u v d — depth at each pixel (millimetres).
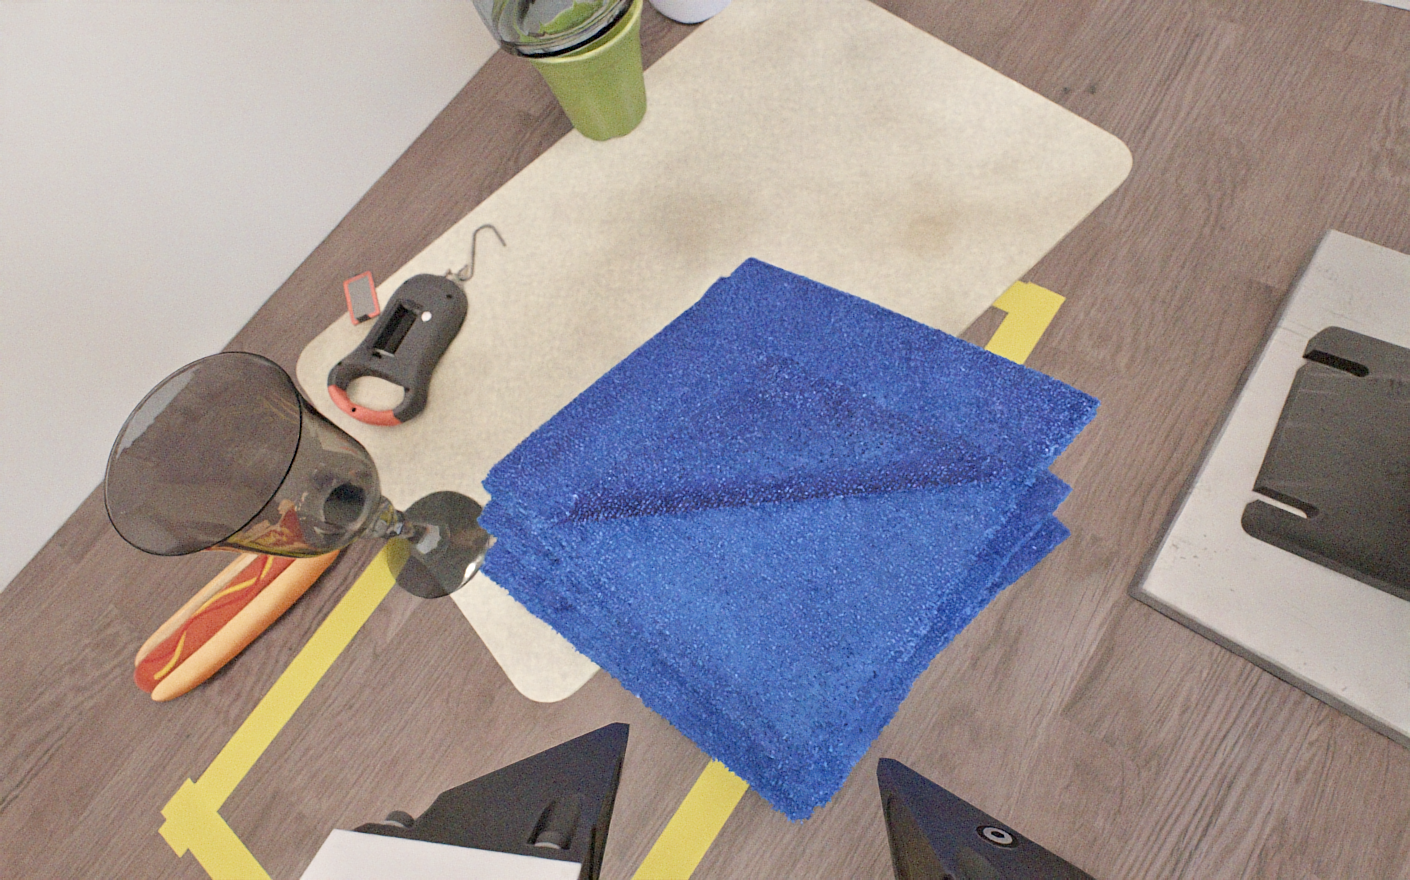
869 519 273
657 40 564
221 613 415
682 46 550
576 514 290
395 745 399
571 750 158
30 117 375
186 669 408
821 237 464
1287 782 319
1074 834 327
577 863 115
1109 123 460
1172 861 317
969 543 259
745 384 324
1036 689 351
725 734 263
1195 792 324
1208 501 352
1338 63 446
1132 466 381
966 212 451
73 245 419
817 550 268
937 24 517
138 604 463
